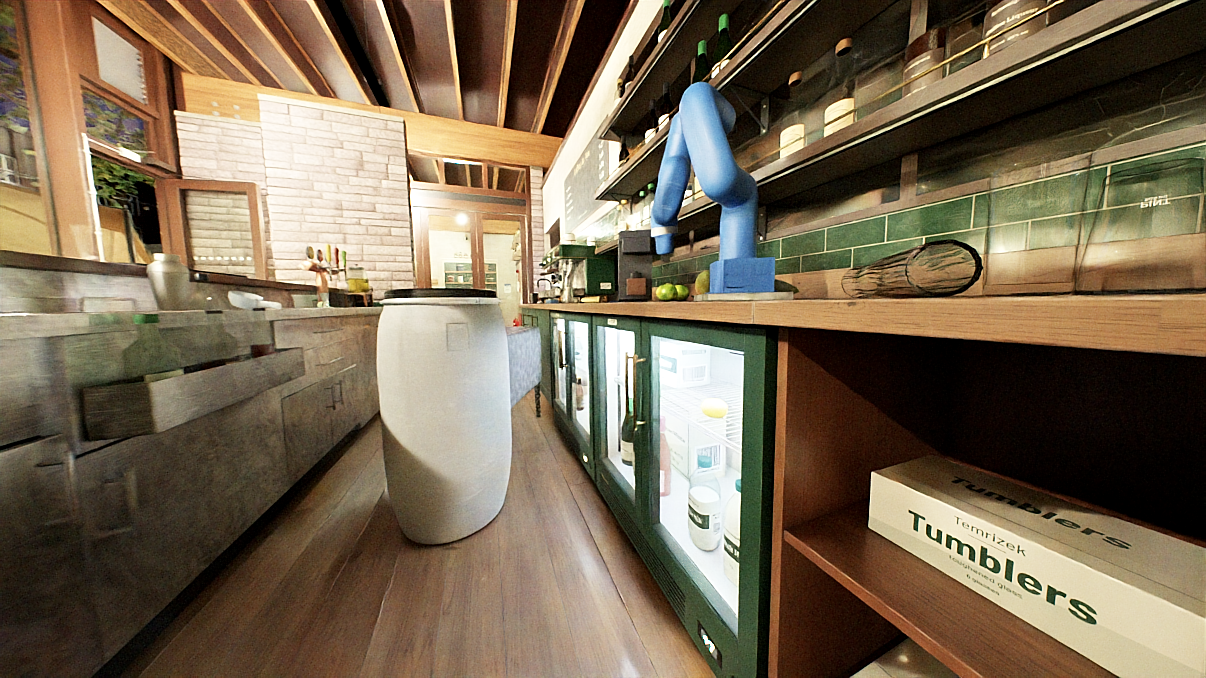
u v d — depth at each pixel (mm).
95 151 2760
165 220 3397
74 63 2524
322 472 1607
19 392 559
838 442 561
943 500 440
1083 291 381
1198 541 454
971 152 654
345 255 2560
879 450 608
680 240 1616
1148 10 378
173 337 823
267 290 1949
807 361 518
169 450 796
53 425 601
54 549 579
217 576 993
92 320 635
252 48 3602
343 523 1225
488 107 4761
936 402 670
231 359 894
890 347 598
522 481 1492
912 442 648
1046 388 571
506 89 3878
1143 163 486
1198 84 446
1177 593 298
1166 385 470
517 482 1484
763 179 889
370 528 1195
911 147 715
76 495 581
